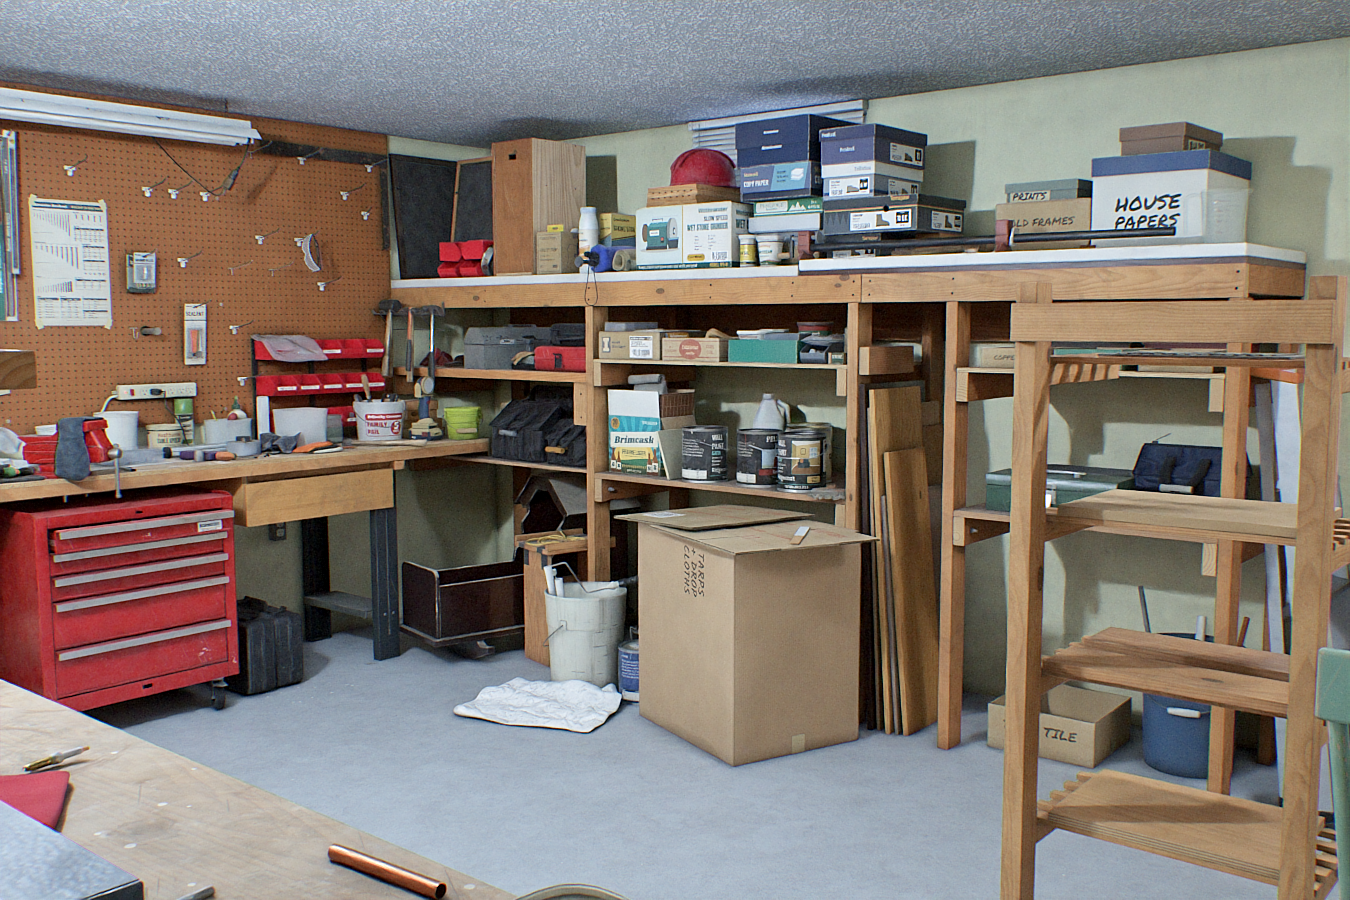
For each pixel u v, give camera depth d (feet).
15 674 13.111
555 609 14.552
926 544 13.720
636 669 14.346
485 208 17.487
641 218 14.998
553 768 12.356
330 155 17.046
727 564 12.256
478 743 13.094
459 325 19.149
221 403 16.096
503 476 19.832
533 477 17.221
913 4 10.571
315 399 17.140
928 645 13.686
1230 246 10.717
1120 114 13.218
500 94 14.708
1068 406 13.843
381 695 14.786
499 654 16.608
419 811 11.273
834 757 12.657
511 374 16.550
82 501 13.684
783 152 13.776
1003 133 14.062
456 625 15.960
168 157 15.335
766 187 13.966
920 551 13.614
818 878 9.903
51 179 14.287
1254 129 12.396
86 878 2.026
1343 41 11.836
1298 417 10.829
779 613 12.492
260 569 16.783
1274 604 11.092
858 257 13.517
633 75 13.589
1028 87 13.833
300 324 16.913
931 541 13.950
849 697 13.056
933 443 14.234
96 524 14.109
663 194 14.945
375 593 16.230
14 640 13.056
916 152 13.792
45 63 12.919
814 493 13.497
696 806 11.380
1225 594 10.972
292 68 13.190
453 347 19.086
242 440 15.058
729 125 16.374
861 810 11.282
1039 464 7.154
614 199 17.855
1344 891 5.888
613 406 15.706
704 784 11.922
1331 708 5.683
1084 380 7.615
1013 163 14.016
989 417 14.455
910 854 10.347
